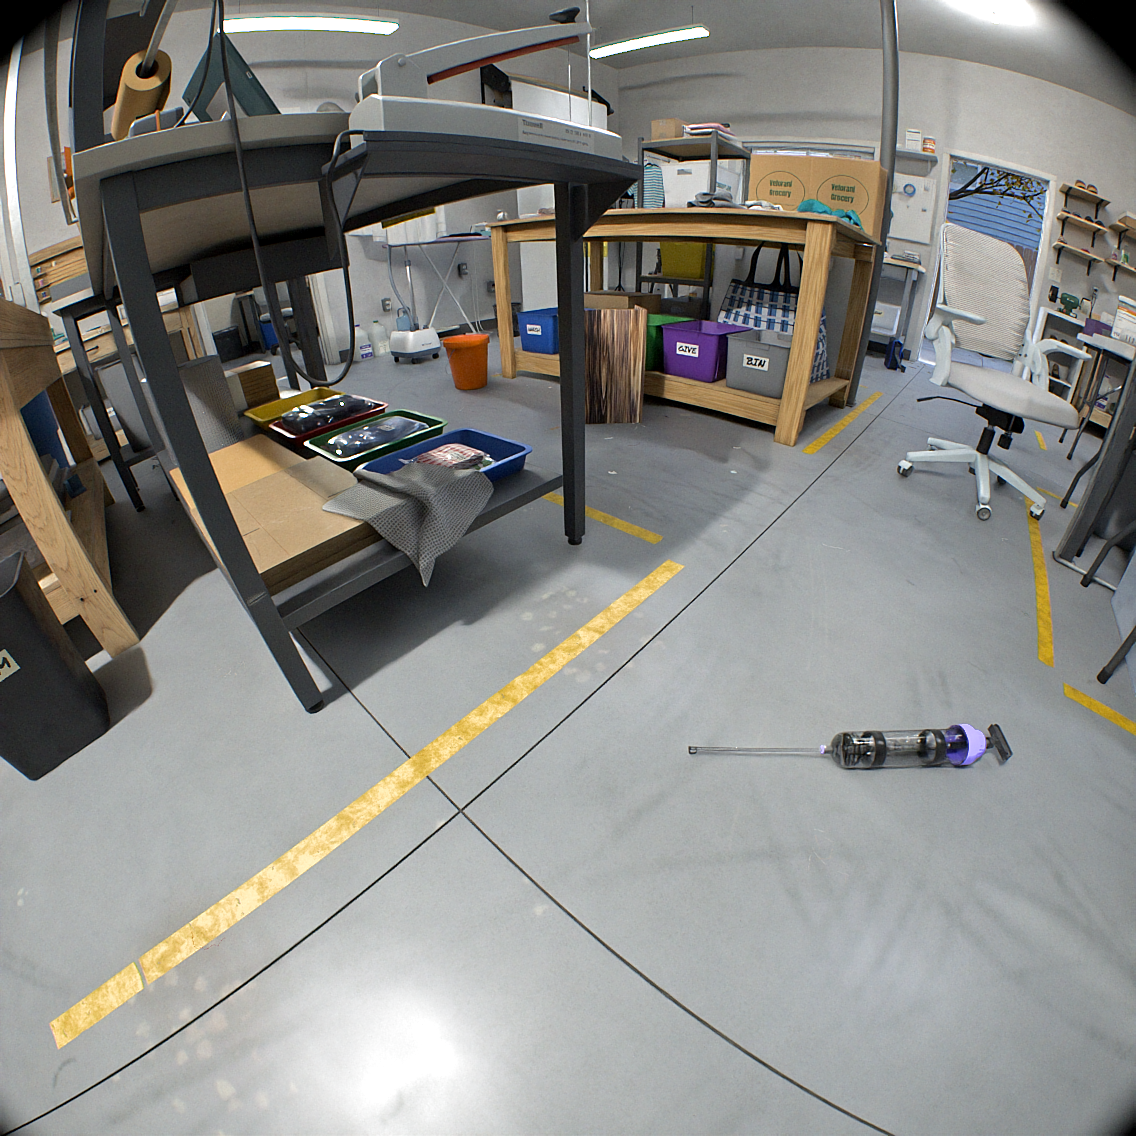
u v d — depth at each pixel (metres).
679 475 1.578
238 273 1.105
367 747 0.774
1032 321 2.789
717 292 2.546
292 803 0.685
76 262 0.997
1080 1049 0.269
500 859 0.626
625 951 0.524
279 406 1.672
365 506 0.876
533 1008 0.473
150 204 0.337
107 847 0.581
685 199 2.360
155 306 0.398
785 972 0.484
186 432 0.493
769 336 1.993
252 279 1.144
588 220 0.757
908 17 1.524
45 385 0.930
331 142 0.444
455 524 0.908
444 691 0.871
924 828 0.607
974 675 0.837
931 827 0.606
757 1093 0.374
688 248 2.520
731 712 0.814
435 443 1.166
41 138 1.115
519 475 1.083
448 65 0.394
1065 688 0.777
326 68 2.193
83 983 0.397
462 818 0.675
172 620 1.049
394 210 1.058
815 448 1.795
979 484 1.357
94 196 0.310
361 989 0.480
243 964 0.484
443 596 1.094
